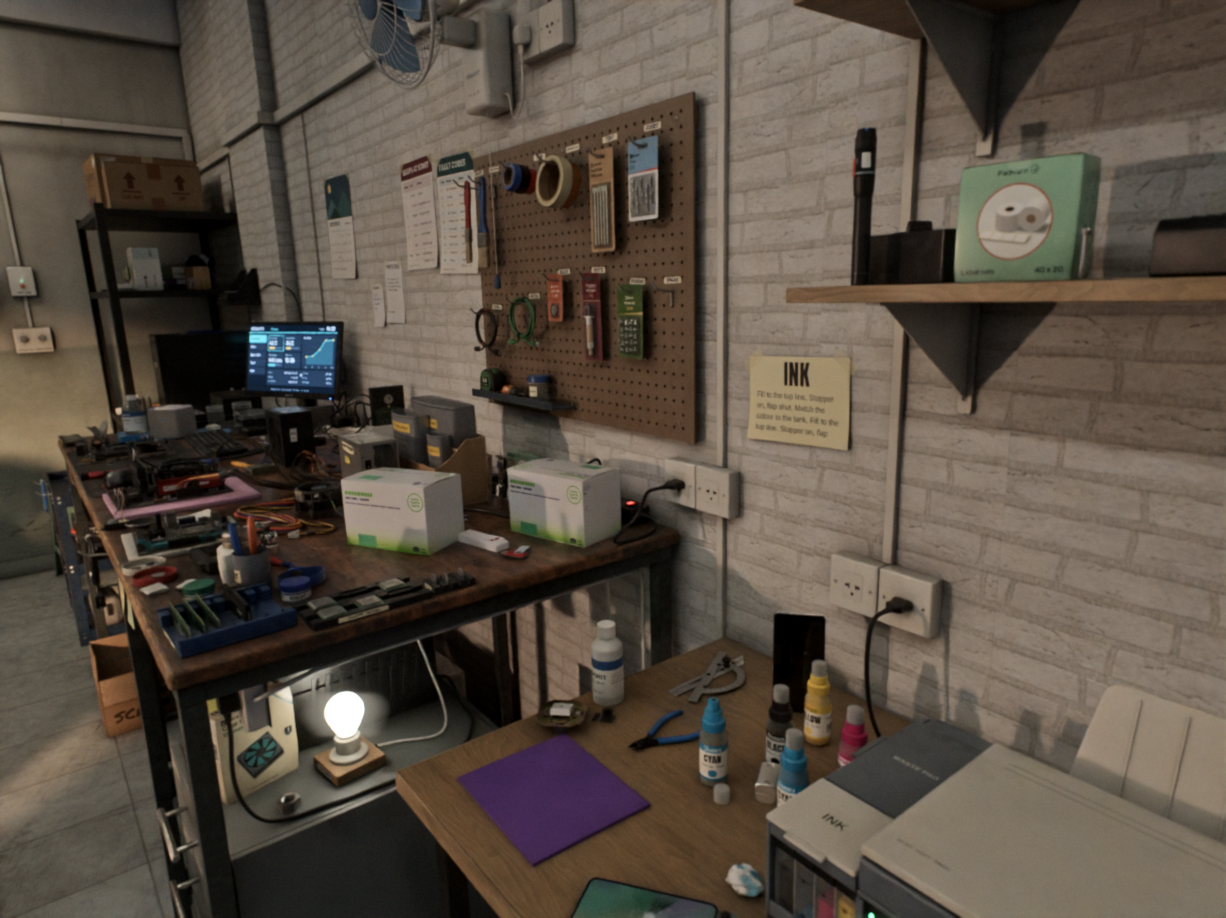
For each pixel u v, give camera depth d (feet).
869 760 2.834
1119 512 2.990
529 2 5.456
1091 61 2.837
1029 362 3.163
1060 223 2.442
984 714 3.562
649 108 4.569
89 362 13.689
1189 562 2.836
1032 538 3.264
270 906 3.929
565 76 5.265
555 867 2.934
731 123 4.192
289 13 9.204
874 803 2.603
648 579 5.405
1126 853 2.203
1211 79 2.581
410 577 4.287
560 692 6.632
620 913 2.678
